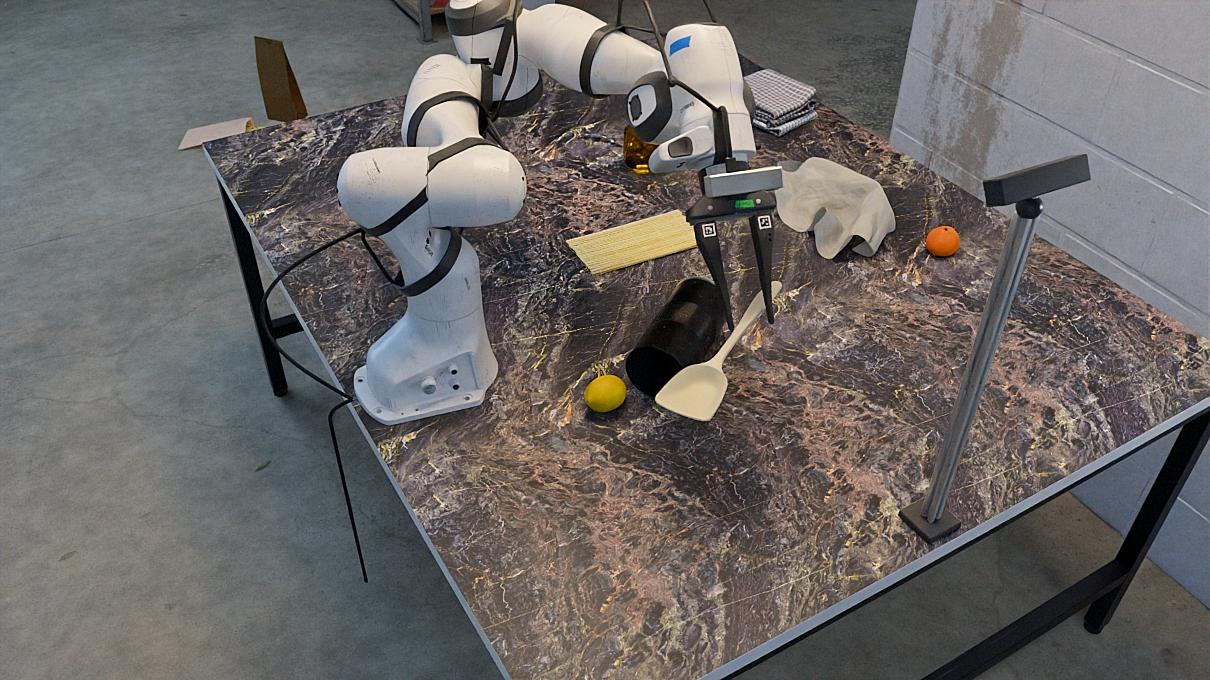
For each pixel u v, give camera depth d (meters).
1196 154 1.848
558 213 1.968
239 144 2.171
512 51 1.549
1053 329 1.704
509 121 2.266
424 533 1.358
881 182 2.077
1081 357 1.647
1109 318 1.730
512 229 1.922
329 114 2.284
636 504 1.390
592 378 1.592
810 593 1.277
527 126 2.248
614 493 1.405
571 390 1.570
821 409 1.543
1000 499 1.404
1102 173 2.041
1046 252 1.885
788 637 1.247
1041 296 1.777
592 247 1.859
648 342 1.510
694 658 1.202
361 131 2.222
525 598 1.267
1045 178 1.023
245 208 1.970
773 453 1.469
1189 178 1.875
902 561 1.318
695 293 1.602
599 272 1.805
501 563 1.309
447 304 1.454
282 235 1.897
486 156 1.357
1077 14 1.979
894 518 1.375
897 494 1.410
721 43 1.233
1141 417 1.537
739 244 1.892
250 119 3.718
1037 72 2.105
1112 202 2.041
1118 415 1.540
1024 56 2.122
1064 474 1.442
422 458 1.453
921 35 2.362
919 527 1.348
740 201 1.242
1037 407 1.552
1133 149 1.961
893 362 1.632
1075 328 1.707
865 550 1.332
